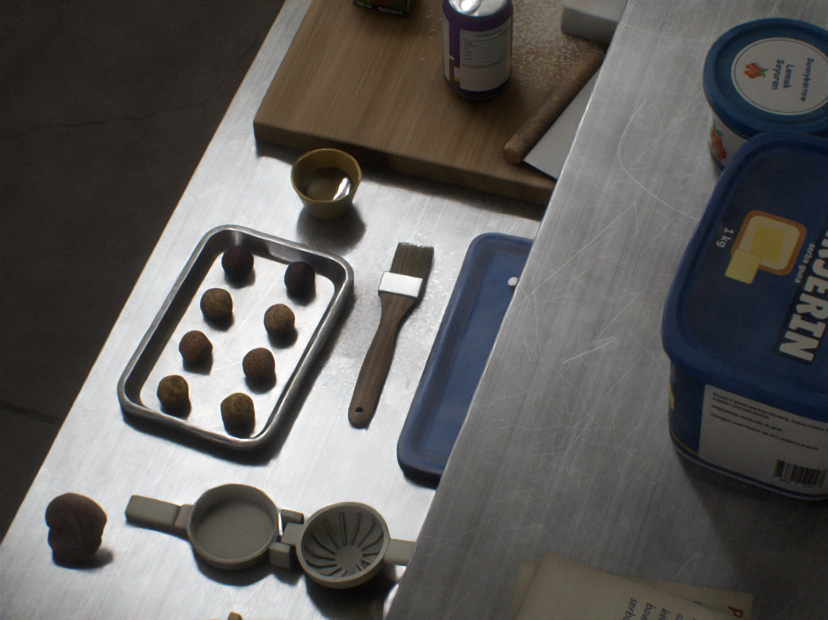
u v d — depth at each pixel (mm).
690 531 917
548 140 1888
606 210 1028
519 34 1983
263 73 1997
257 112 1930
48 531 1676
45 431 2766
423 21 1996
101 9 3242
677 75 1082
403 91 1941
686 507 925
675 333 869
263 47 2018
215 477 1723
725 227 905
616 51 1093
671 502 926
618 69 1085
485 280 1827
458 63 1887
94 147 3068
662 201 1031
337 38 1985
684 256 894
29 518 1702
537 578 901
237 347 1801
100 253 2947
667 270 1005
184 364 1791
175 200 3002
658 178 1040
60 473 1728
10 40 3206
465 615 895
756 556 909
